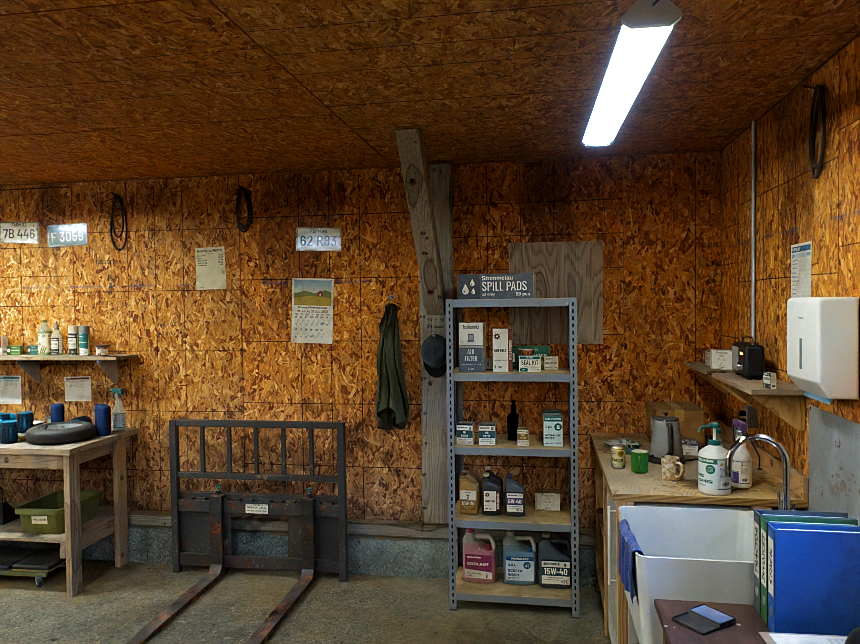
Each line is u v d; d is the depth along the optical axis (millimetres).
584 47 2281
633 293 4002
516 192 4100
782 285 2919
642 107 3002
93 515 4337
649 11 1567
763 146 3156
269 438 4418
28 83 2578
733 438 3314
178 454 4280
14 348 4623
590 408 4066
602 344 4042
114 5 1921
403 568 4170
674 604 2068
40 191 4642
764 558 1942
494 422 3763
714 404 3946
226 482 4478
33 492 4724
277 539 4304
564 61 2411
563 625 3517
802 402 2673
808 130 2625
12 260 4695
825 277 2477
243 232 4389
